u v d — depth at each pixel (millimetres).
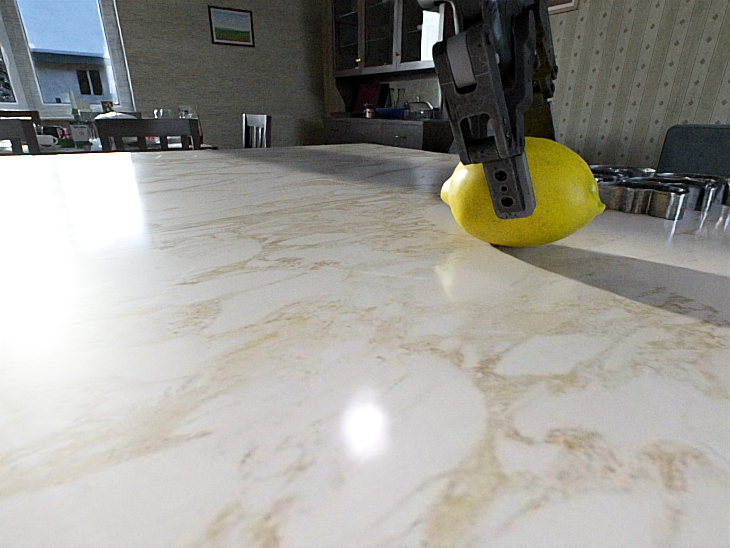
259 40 4589
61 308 202
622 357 166
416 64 3269
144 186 503
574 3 2505
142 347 170
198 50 4317
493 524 99
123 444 122
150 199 435
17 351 168
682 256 278
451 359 163
